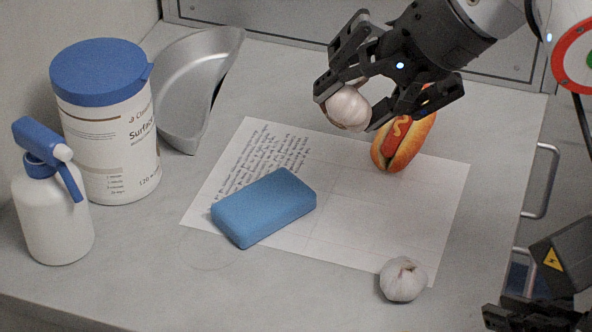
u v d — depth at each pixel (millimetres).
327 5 1264
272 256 1029
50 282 1003
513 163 1140
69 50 1033
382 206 1085
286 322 960
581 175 1864
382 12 1242
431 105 890
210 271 1013
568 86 685
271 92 1252
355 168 1135
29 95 1099
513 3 762
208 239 1049
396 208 1082
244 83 1267
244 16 1324
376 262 1020
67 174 934
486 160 1145
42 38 1099
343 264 1018
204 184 1116
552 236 700
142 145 1050
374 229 1057
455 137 1178
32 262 1025
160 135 1186
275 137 1180
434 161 1143
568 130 1803
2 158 1073
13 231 1061
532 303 822
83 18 1180
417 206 1084
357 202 1090
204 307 976
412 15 813
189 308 975
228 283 1000
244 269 1015
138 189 1082
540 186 1918
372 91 1251
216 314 969
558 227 1974
